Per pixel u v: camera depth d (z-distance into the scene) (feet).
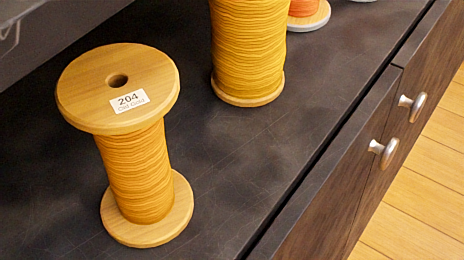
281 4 1.412
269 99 1.662
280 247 1.328
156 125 1.094
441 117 4.445
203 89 1.724
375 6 2.058
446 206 3.811
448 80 4.088
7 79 0.434
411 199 3.856
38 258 1.295
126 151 1.083
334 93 1.709
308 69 1.793
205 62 1.821
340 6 2.059
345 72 1.781
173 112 1.650
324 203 1.612
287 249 1.422
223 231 1.347
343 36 1.923
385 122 1.998
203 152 1.534
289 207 1.405
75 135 1.583
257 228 1.354
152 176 1.187
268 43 1.489
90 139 1.571
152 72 1.051
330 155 1.532
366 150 1.890
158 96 1.002
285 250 1.404
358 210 2.573
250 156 1.522
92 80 1.035
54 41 0.461
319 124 1.611
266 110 1.655
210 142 1.561
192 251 1.307
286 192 1.449
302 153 1.530
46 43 0.454
